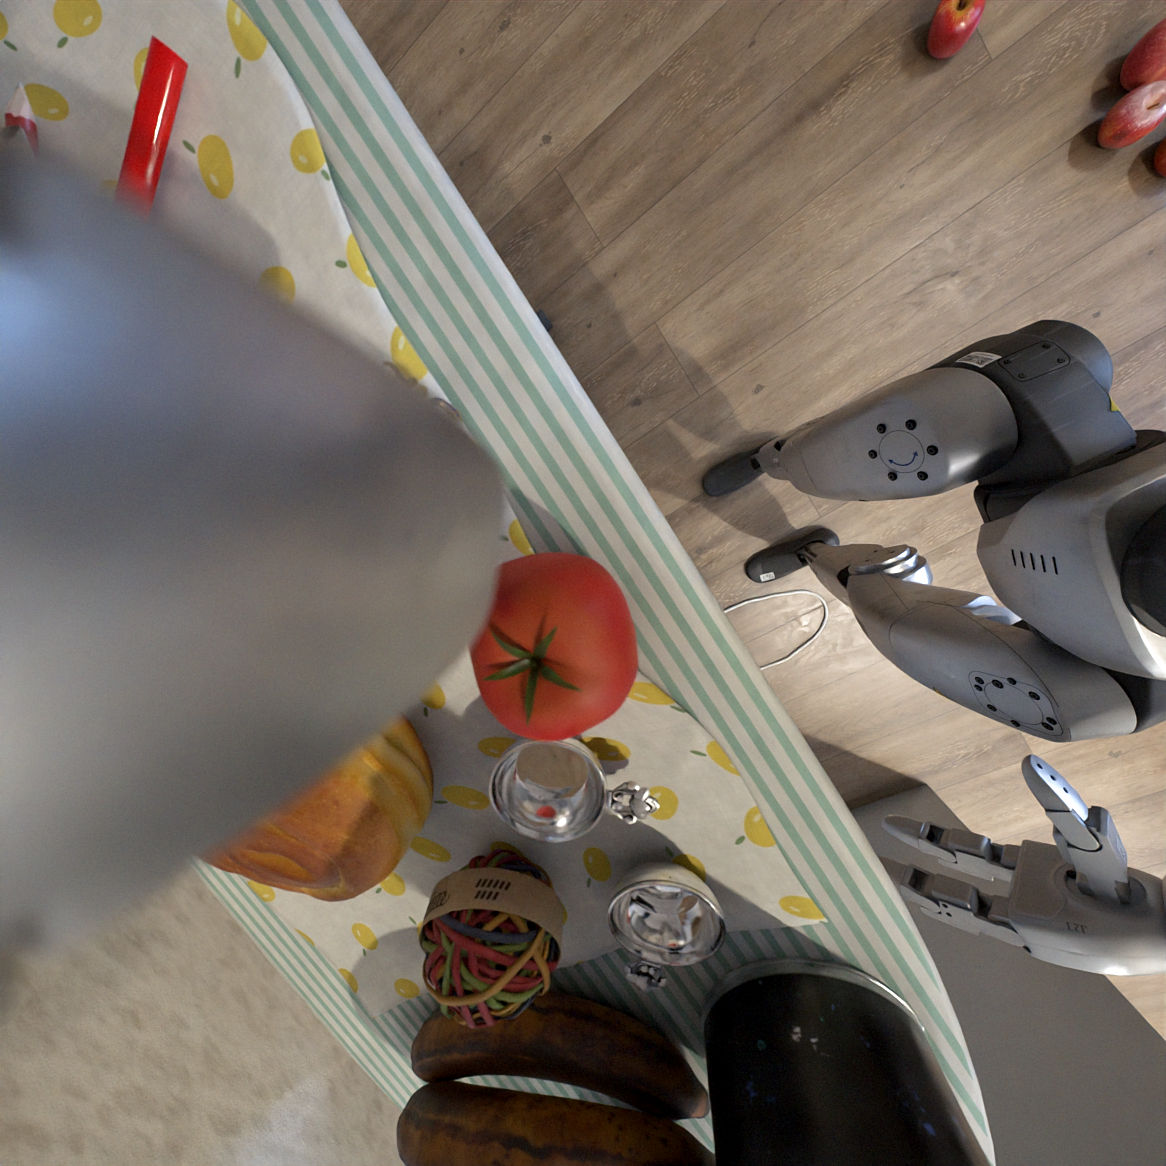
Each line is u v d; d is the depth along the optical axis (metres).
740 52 0.786
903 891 0.353
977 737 0.994
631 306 0.916
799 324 0.868
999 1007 0.663
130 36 0.152
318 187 0.150
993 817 1.031
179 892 0.280
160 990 0.252
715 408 0.933
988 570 0.311
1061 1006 0.630
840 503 0.932
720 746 0.175
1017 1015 0.646
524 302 0.153
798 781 0.172
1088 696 0.300
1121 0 0.685
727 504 0.975
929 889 0.342
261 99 0.148
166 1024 0.247
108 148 0.163
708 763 0.176
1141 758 0.940
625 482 0.158
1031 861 0.322
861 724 1.037
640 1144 0.175
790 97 0.788
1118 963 0.262
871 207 0.804
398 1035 0.258
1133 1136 0.515
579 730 0.127
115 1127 0.216
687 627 0.165
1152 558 0.219
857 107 0.774
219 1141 0.241
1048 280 0.782
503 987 0.155
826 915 0.184
